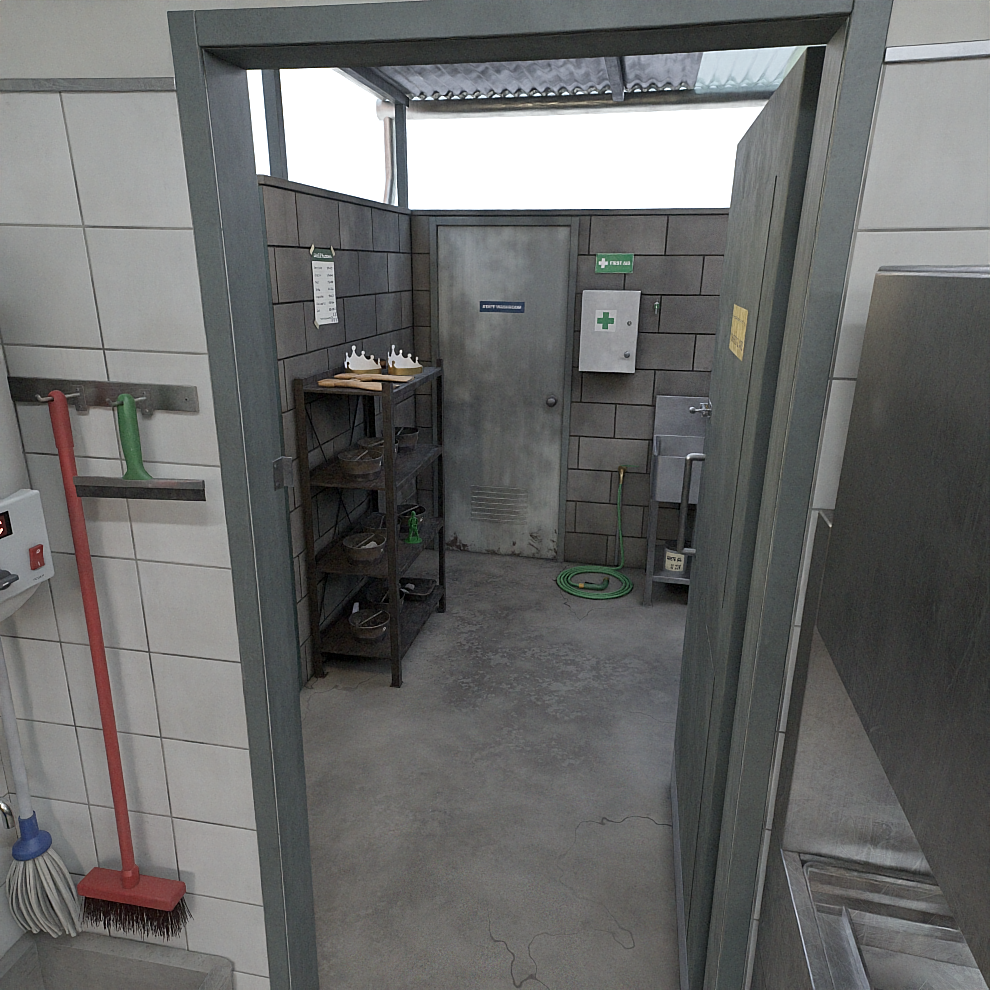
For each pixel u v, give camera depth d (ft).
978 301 2.061
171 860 5.361
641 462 13.824
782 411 3.709
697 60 10.749
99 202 3.978
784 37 3.334
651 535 12.467
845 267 3.314
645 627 12.129
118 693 4.995
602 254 12.851
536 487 14.436
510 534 14.850
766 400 4.118
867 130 3.148
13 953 5.583
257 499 4.416
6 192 4.071
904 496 2.484
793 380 3.529
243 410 4.190
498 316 13.592
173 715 4.957
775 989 3.878
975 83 3.060
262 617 4.587
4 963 5.510
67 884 5.353
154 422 4.315
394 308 12.849
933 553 2.220
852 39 3.069
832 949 3.384
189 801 5.158
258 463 4.397
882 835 3.774
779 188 4.005
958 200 3.186
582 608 12.763
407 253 13.447
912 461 2.437
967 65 3.048
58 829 5.496
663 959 6.412
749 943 4.547
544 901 6.947
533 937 6.588
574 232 12.822
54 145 3.935
